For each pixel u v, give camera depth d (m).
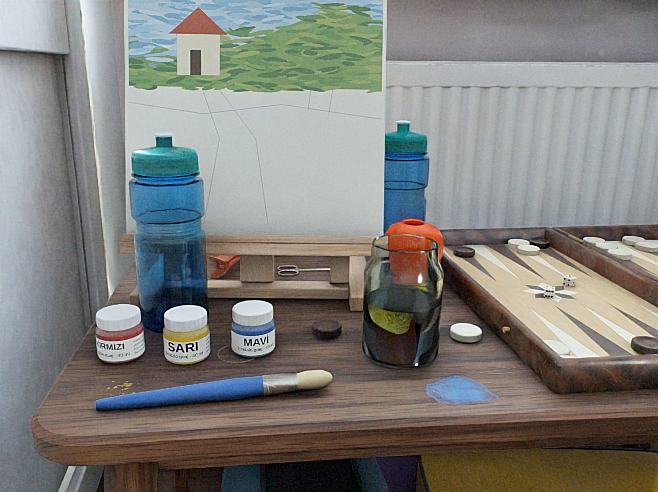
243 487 0.782
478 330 0.616
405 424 0.471
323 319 0.637
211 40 0.688
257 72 0.689
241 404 0.490
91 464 0.449
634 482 0.857
